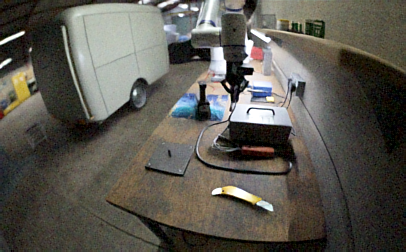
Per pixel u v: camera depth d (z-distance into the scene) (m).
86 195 1.350
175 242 0.897
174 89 3.712
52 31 1.199
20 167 1.501
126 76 2.363
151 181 0.533
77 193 1.353
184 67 5.488
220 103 1.002
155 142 0.719
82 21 1.333
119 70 2.182
